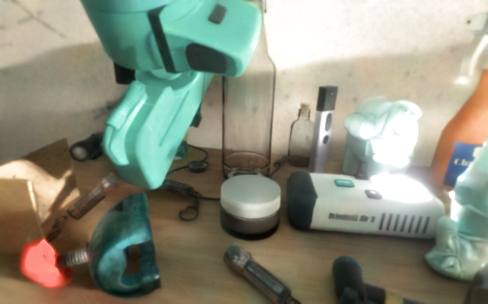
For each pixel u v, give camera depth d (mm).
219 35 186
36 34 563
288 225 291
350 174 411
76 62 568
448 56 448
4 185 214
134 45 185
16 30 567
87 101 596
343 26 459
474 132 335
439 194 364
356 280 197
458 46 440
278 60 497
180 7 177
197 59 193
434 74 460
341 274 205
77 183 368
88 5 170
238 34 192
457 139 345
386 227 267
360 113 369
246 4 212
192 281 218
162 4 168
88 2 168
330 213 268
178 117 265
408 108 312
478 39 313
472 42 319
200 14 190
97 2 164
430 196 269
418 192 277
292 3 461
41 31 558
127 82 483
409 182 298
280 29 478
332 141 530
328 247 260
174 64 198
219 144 575
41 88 605
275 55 494
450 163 356
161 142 244
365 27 454
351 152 396
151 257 217
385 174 342
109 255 178
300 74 498
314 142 344
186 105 278
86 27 539
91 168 413
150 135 218
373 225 268
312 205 267
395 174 357
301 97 512
